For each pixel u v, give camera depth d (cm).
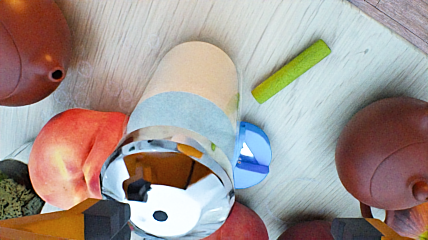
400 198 18.5
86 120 19.2
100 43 21.2
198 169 9.9
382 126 18.1
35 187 18.7
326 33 19.8
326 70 21.1
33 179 18.5
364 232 7.6
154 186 9.8
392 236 7.3
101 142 18.3
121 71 22.2
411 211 23.5
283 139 24.3
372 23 19.2
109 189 10.6
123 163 10.0
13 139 26.4
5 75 16.1
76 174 18.5
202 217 10.5
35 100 18.9
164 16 20.0
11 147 26.9
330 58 20.6
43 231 7.1
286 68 20.3
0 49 15.3
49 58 16.7
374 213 28.0
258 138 22.8
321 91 22.0
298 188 26.8
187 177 9.9
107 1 19.7
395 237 7.2
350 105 22.4
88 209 8.5
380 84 21.3
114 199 10.6
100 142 18.3
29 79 16.9
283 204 28.0
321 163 25.3
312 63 19.7
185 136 10.4
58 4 19.9
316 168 25.6
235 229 22.4
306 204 27.8
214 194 10.3
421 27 86.7
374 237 7.4
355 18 19.1
